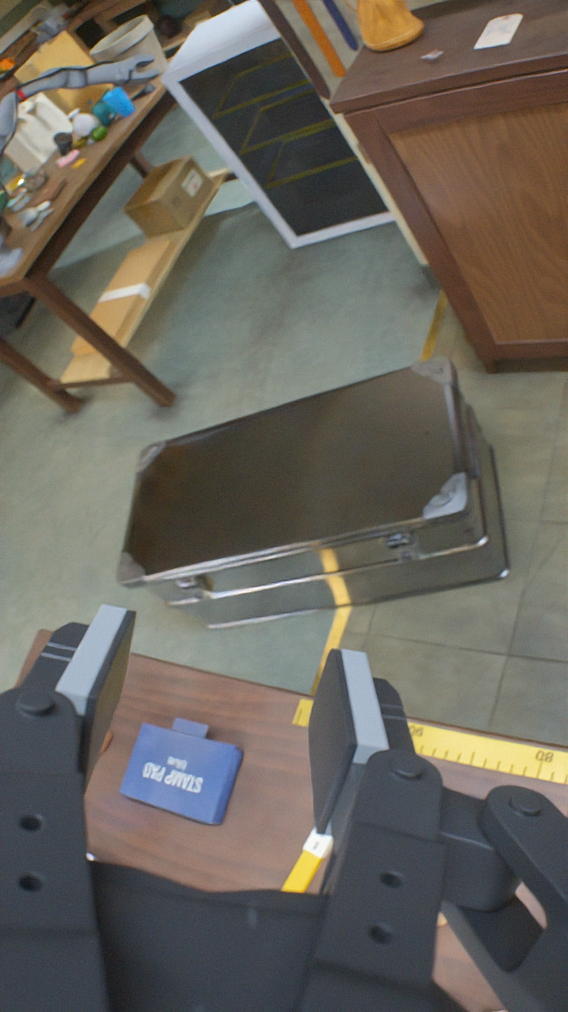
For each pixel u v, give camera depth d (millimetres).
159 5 3925
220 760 569
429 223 1387
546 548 1527
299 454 1534
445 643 1532
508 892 100
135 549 1634
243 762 577
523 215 1293
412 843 82
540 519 1569
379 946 65
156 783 587
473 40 1071
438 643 1540
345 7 1307
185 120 3946
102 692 113
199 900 74
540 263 1399
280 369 2258
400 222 1908
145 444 2400
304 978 63
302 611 1739
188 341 2595
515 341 1663
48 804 75
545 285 1455
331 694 135
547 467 1624
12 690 102
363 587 1603
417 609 1608
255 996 62
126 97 2104
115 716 667
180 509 1627
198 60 1867
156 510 1666
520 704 1384
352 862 77
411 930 68
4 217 2187
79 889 64
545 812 100
